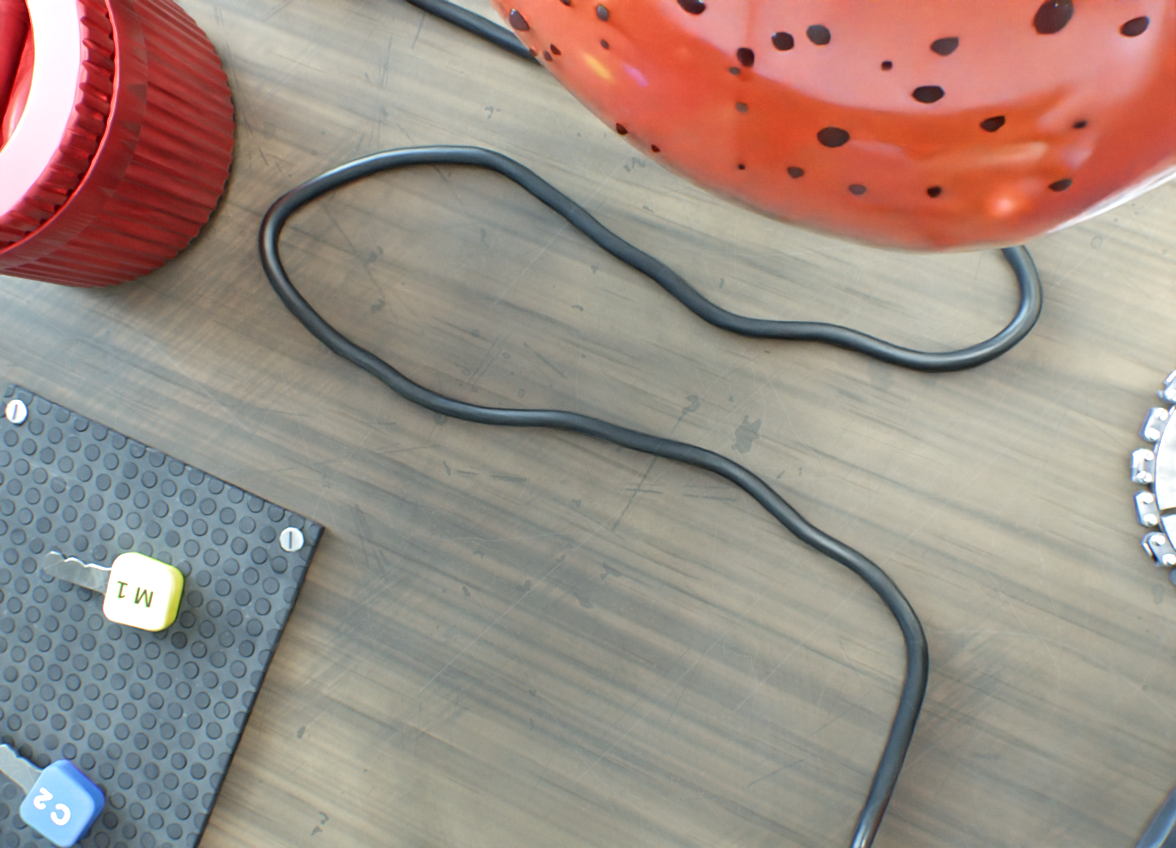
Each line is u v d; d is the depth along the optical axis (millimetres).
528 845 305
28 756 332
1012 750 278
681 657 295
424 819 311
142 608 315
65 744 329
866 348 277
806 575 287
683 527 293
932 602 281
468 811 308
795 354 286
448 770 309
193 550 319
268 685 320
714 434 291
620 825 299
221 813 324
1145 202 268
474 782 308
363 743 314
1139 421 270
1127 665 272
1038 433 275
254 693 316
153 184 280
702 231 290
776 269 287
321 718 316
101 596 325
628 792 299
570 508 300
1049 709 276
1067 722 275
